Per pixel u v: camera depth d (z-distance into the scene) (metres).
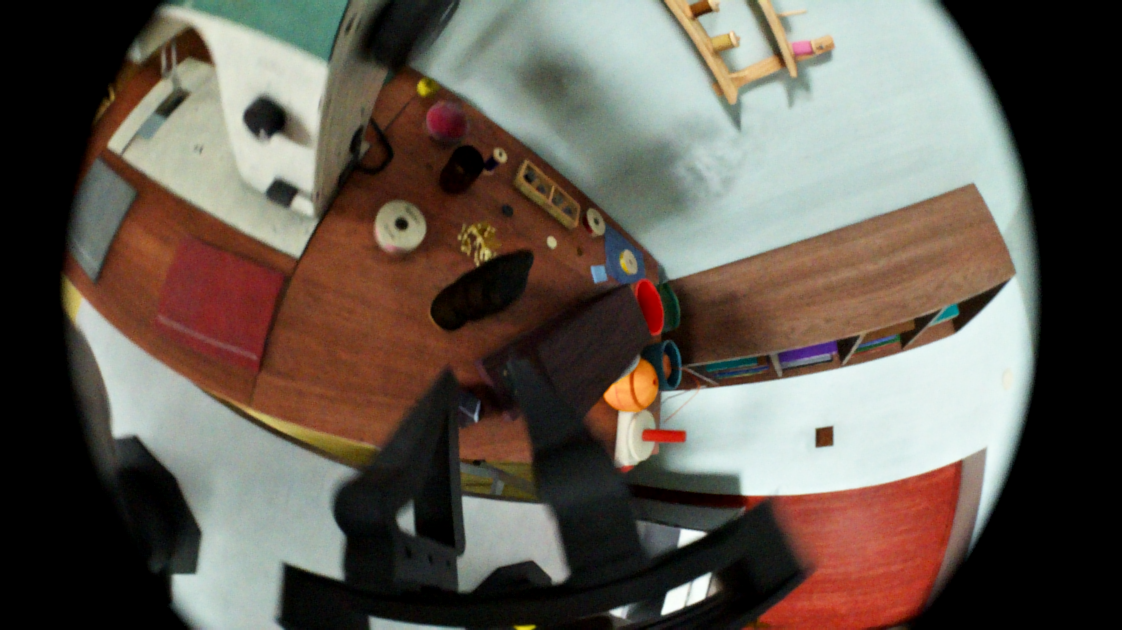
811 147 0.372
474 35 0.320
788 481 0.719
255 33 0.054
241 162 0.145
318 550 0.201
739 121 0.388
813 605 0.381
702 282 0.813
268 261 0.194
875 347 0.571
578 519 0.052
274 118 0.108
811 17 0.162
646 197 0.617
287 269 0.208
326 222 0.245
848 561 0.404
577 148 0.522
